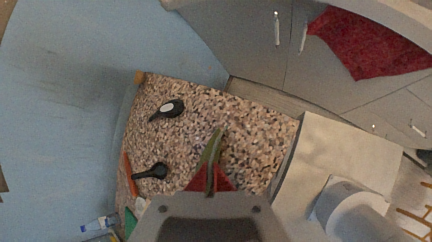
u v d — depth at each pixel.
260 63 0.629
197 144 0.247
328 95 0.511
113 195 0.511
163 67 0.522
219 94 0.236
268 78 0.764
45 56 0.121
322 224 0.138
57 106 0.205
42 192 0.165
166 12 0.378
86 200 0.360
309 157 0.216
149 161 0.315
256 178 0.188
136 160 0.349
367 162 0.140
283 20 0.273
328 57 0.296
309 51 0.336
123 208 0.399
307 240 0.175
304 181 0.214
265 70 0.679
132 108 0.391
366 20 0.090
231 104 0.223
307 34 0.253
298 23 0.251
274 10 0.252
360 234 0.055
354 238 0.060
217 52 0.720
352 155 0.165
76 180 0.311
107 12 0.212
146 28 0.358
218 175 0.136
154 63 0.473
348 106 0.452
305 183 0.212
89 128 0.334
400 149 0.087
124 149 0.397
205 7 0.349
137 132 0.357
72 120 0.266
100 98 0.339
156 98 0.326
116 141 0.460
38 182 0.155
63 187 0.254
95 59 0.266
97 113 0.347
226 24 0.420
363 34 0.123
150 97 0.341
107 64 0.311
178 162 0.265
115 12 0.233
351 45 0.180
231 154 0.213
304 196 0.207
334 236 0.106
